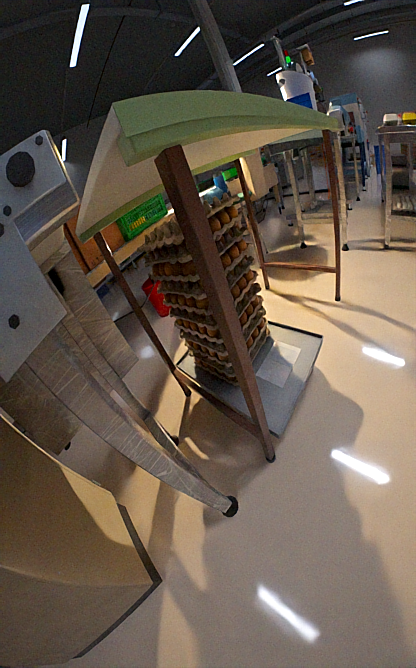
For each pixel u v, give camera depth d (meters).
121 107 0.109
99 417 0.199
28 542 0.190
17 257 0.112
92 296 0.520
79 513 0.402
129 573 0.359
